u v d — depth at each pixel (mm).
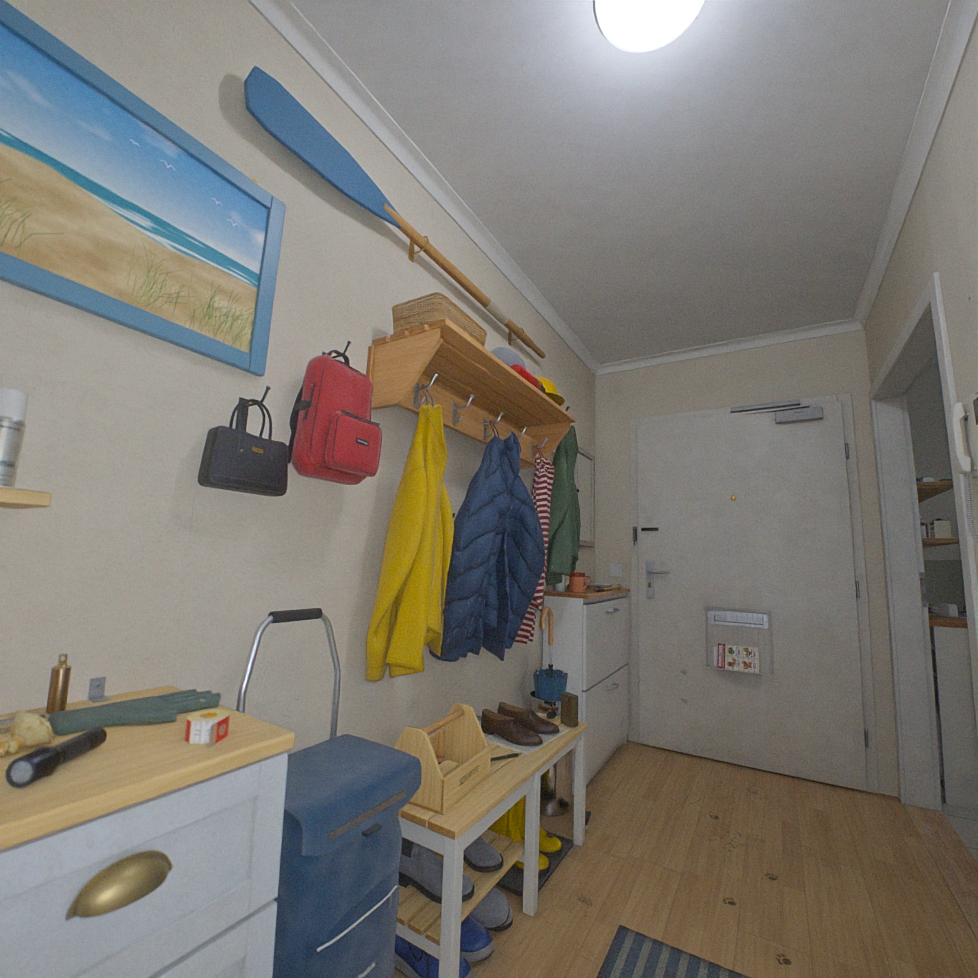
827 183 1632
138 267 869
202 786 574
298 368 1187
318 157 1197
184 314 939
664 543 2876
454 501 1756
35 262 737
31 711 706
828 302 2374
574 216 1863
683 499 2855
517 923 1353
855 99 1322
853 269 2099
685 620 2750
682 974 1180
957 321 1333
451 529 1329
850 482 2442
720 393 2866
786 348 2707
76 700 768
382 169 1491
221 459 933
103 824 484
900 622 2201
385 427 1454
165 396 914
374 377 1382
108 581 818
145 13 896
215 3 1022
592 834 1830
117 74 853
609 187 1708
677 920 1378
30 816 432
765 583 2562
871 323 2351
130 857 500
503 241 2029
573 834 1768
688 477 2858
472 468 1874
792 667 2439
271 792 653
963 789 2072
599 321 2677
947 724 2137
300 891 770
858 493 2417
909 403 3048
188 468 946
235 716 740
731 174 1620
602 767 2453
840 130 1424
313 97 1259
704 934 1323
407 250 1583
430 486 1289
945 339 1407
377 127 1457
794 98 1334
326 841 785
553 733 1713
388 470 1456
